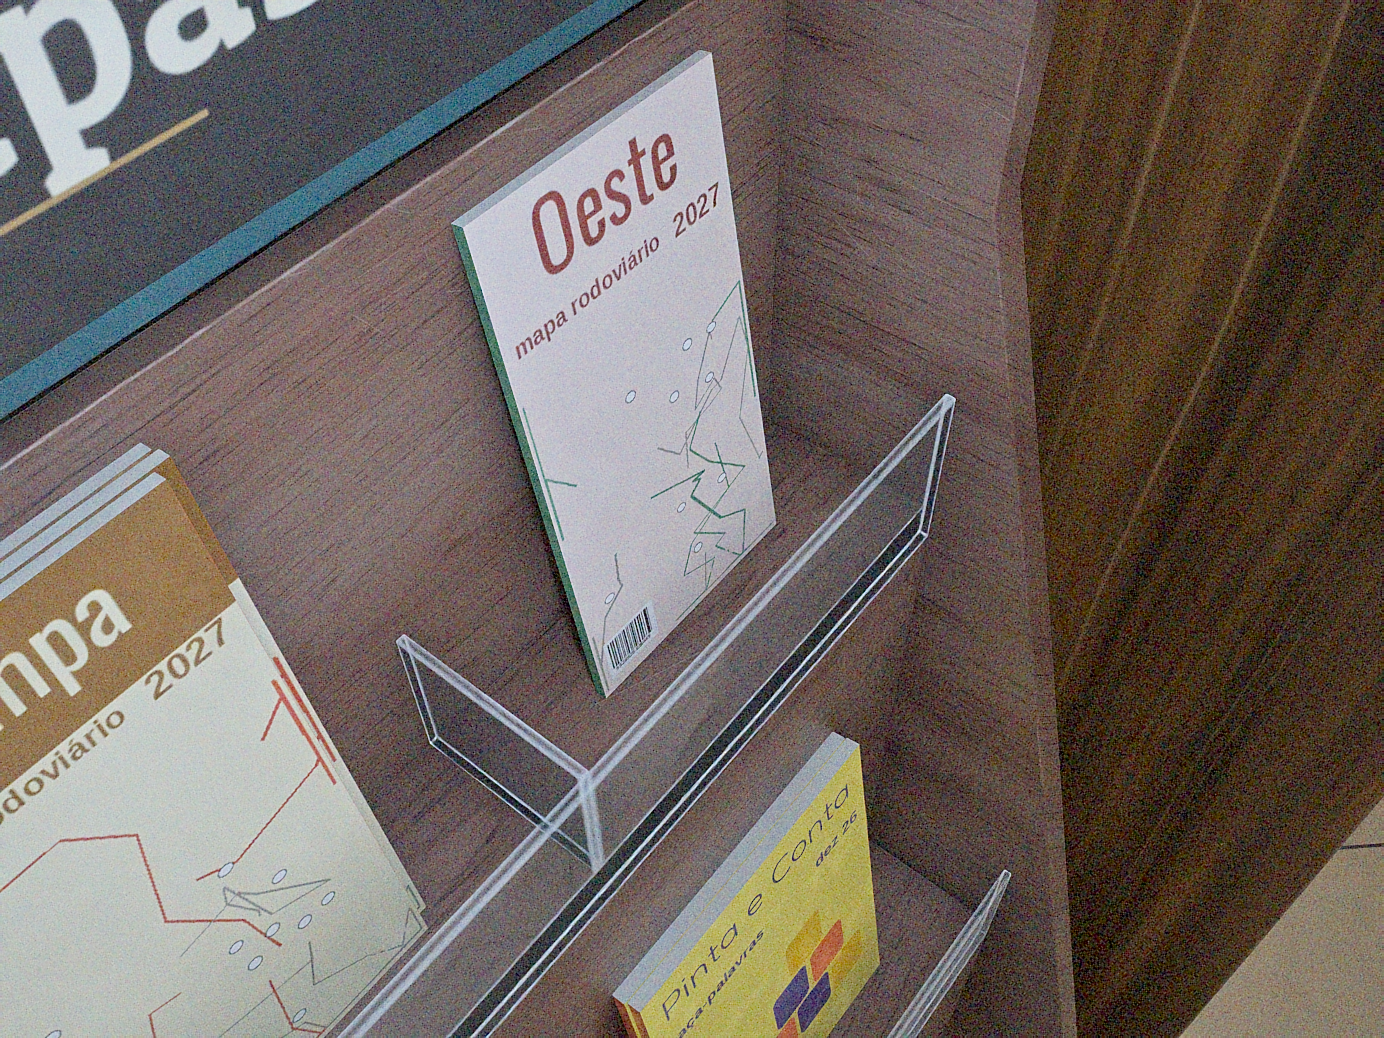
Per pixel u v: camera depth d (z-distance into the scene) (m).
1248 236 0.575
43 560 0.296
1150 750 0.850
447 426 0.416
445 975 0.450
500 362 0.402
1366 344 0.571
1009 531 0.553
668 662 0.529
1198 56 0.538
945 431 0.539
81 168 0.270
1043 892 0.726
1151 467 0.697
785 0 0.450
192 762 0.349
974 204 0.455
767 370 0.586
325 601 0.410
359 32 0.310
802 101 0.476
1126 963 1.041
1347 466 0.616
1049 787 0.667
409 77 0.330
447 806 0.490
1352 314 0.566
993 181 0.444
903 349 0.525
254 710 0.359
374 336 0.368
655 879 0.517
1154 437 0.682
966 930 0.786
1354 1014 1.673
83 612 0.306
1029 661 0.601
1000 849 0.726
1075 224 0.630
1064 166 0.614
